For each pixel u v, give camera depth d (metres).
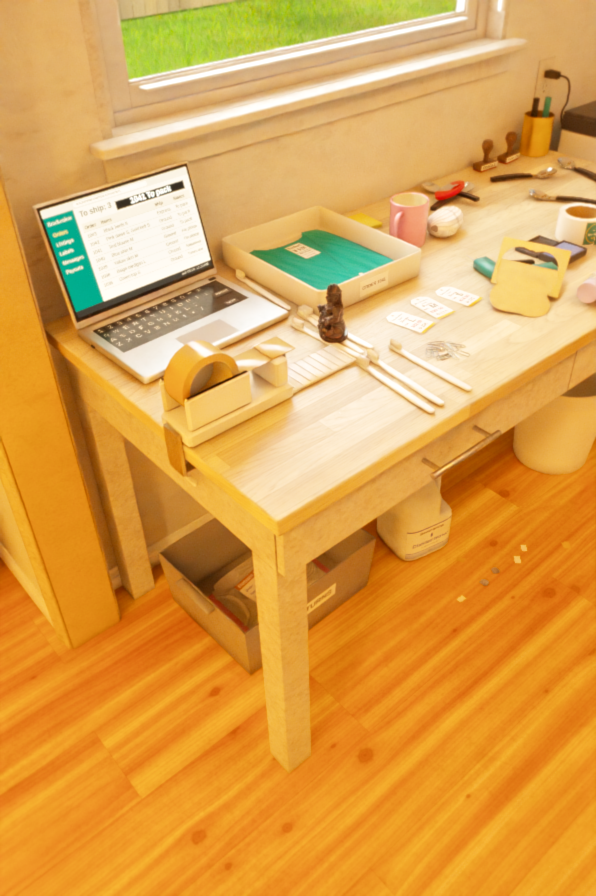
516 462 2.241
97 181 1.365
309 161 1.669
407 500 1.827
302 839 1.414
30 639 1.783
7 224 1.191
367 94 1.672
